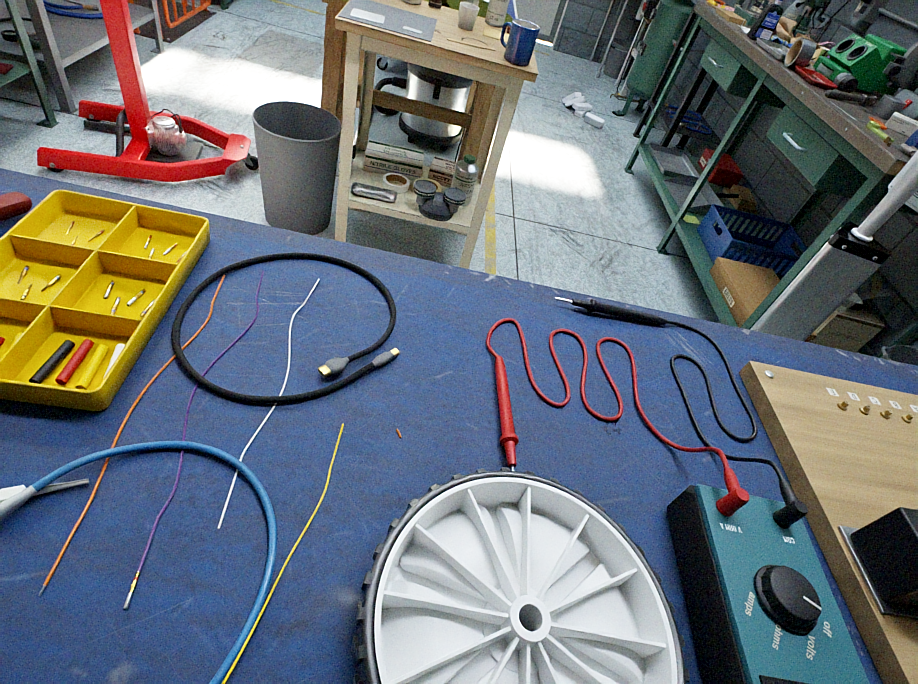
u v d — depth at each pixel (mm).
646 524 362
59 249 389
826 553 377
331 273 467
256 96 2700
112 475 299
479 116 2227
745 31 2231
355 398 378
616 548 308
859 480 417
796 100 1784
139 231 443
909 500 415
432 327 449
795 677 271
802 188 2530
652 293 2284
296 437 344
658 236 2676
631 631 286
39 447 301
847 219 1483
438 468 354
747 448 438
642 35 4643
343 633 271
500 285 515
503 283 519
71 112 2185
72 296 369
